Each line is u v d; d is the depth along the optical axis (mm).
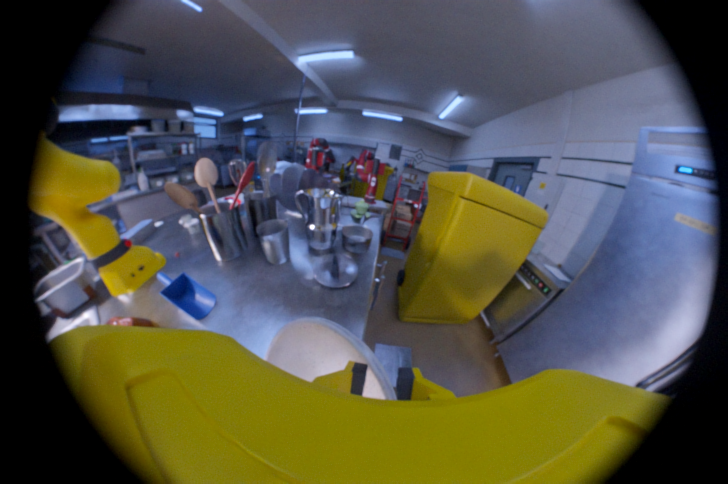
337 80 2063
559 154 747
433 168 4685
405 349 809
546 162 973
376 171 1584
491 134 2132
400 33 804
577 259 548
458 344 839
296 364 82
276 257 323
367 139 4563
